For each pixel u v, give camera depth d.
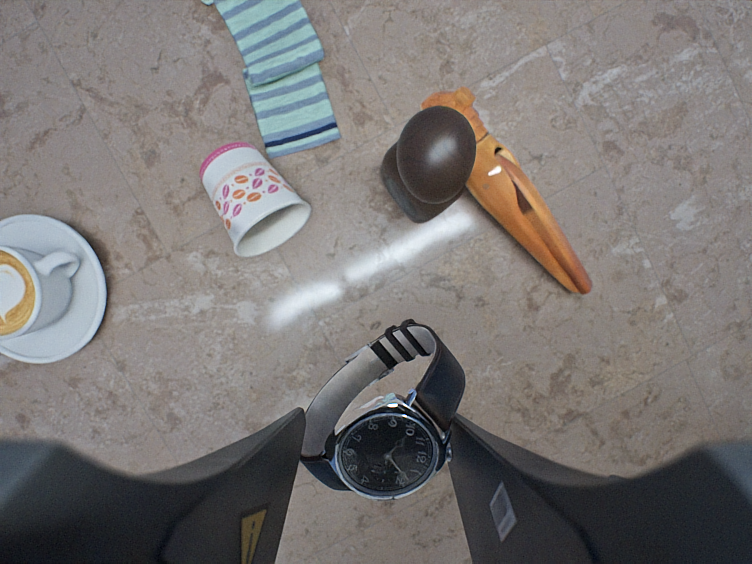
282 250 0.351
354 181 0.346
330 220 0.349
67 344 0.341
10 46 0.334
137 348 0.358
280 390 0.362
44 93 0.338
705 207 0.349
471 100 0.290
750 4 0.334
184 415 0.364
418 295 0.355
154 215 0.348
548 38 0.336
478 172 0.302
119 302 0.354
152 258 0.351
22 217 0.323
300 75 0.335
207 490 0.064
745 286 0.356
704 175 0.347
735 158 0.346
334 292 0.354
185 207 0.347
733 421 0.367
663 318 0.358
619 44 0.337
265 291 0.354
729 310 0.357
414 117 0.218
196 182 0.345
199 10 0.333
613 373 0.362
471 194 0.347
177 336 0.357
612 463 0.370
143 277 0.352
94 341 0.357
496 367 0.361
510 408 0.364
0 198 0.346
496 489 0.082
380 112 0.341
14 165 0.343
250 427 0.365
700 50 0.337
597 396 0.364
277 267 0.352
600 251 0.352
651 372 0.362
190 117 0.341
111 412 0.363
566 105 0.341
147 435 0.365
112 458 0.367
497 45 0.337
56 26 0.333
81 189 0.345
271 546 0.100
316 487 0.370
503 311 0.357
